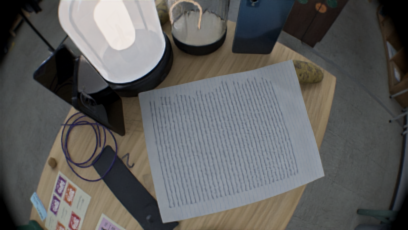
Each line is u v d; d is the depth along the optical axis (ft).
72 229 0.865
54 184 0.943
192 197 0.945
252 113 1.059
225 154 1.001
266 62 1.149
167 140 1.018
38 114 3.851
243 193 0.947
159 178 0.970
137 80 0.971
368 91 3.959
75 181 0.956
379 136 3.644
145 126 1.039
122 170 0.962
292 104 1.068
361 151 3.560
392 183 3.257
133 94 1.043
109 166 0.957
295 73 1.006
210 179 0.969
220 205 0.932
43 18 4.991
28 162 3.498
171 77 1.121
